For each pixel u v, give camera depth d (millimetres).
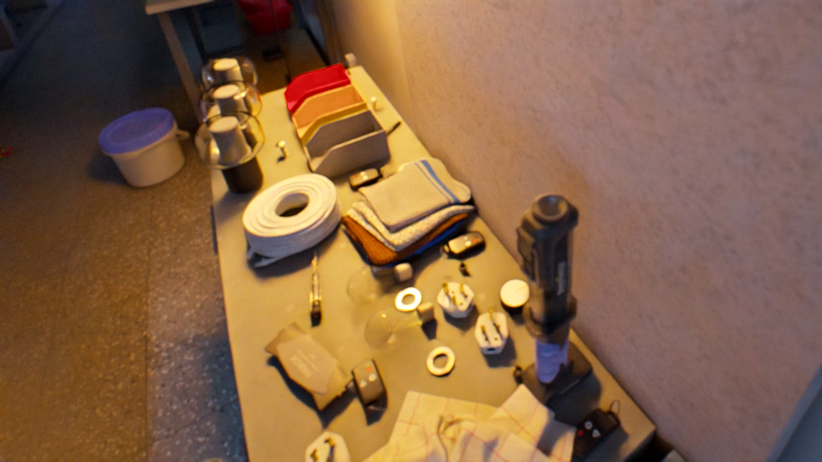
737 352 397
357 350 637
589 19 445
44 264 1590
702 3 333
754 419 399
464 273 760
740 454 429
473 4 648
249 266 762
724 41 326
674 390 496
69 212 1839
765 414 386
